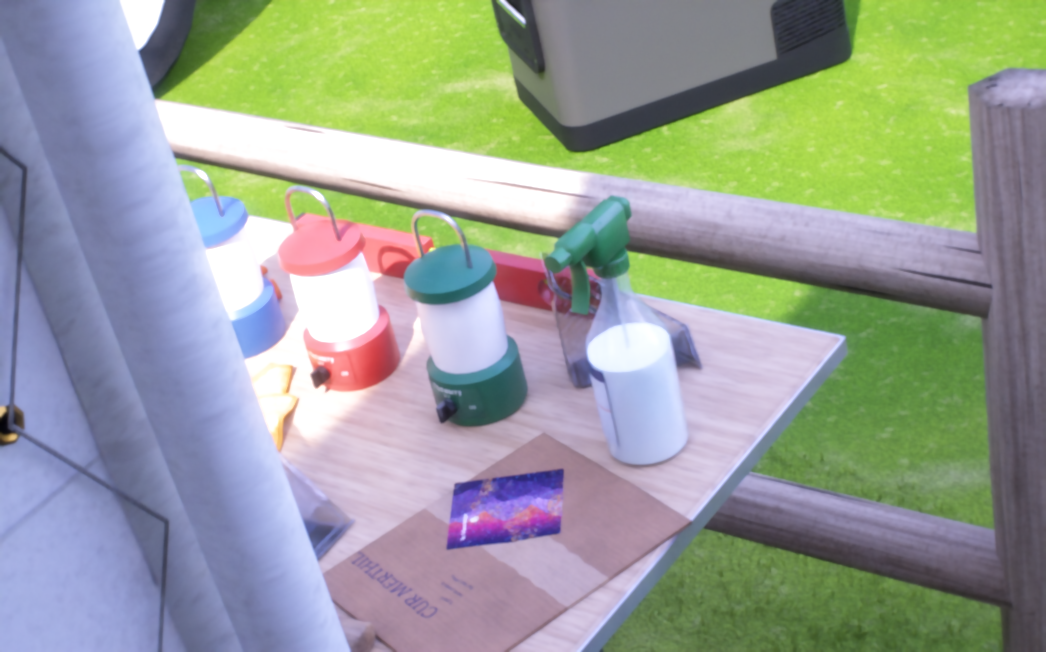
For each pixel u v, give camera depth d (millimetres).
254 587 849
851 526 2197
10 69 755
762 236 1996
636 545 1610
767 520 2265
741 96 3942
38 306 792
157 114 742
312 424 1877
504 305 1995
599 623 1544
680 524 1622
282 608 859
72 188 734
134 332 771
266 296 1999
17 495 803
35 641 826
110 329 828
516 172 2192
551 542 1633
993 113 1714
